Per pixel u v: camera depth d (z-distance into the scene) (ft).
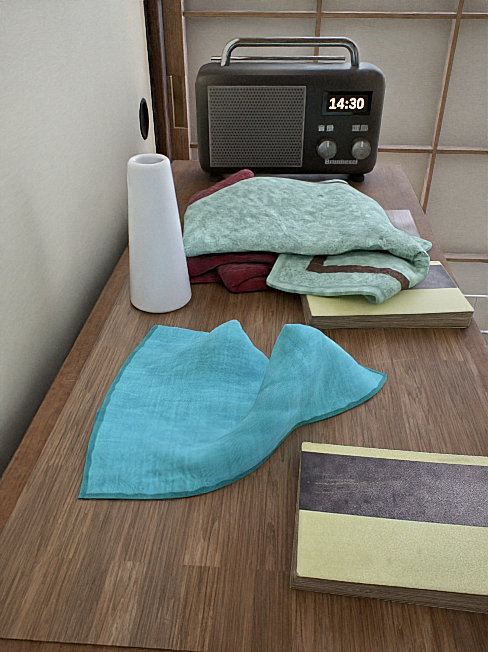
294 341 1.506
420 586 1.085
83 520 1.276
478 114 3.350
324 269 2.039
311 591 1.138
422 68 3.236
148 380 1.651
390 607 1.111
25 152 1.661
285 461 1.421
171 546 1.222
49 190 1.842
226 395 1.597
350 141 2.901
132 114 2.798
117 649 1.047
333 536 1.174
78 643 1.055
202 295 2.083
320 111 2.821
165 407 1.567
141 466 1.376
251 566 1.183
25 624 1.082
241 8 3.132
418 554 1.142
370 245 2.020
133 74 2.789
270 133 2.869
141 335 1.872
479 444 1.470
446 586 1.085
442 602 1.096
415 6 3.073
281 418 1.414
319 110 2.818
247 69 2.772
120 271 2.239
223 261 2.091
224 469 1.351
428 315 1.882
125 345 1.826
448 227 3.740
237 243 2.046
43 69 1.762
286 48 3.226
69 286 2.048
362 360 1.762
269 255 2.098
